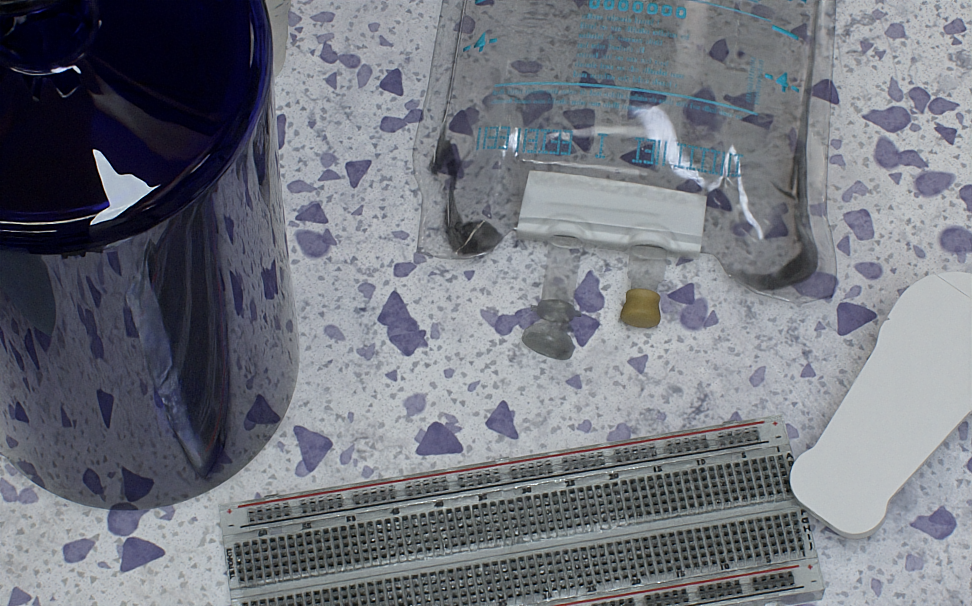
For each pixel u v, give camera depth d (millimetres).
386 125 781
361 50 794
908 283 754
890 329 711
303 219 766
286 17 756
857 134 778
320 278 757
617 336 747
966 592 708
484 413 735
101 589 711
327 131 781
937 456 727
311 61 793
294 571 706
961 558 713
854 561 713
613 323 749
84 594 711
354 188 771
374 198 769
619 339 746
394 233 764
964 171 772
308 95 787
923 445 700
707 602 697
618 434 732
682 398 737
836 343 745
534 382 740
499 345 746
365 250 761
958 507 720
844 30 796
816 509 700
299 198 770
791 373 740
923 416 703
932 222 763
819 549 715
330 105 785
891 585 709
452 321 749
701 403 736
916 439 701
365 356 744
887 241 760
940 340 708
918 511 720
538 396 738
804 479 703
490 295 753
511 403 737
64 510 722
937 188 769
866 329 747
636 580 700
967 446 729
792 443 730
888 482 699
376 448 730
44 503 724
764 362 742
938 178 770
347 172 774
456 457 729
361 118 783
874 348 744
